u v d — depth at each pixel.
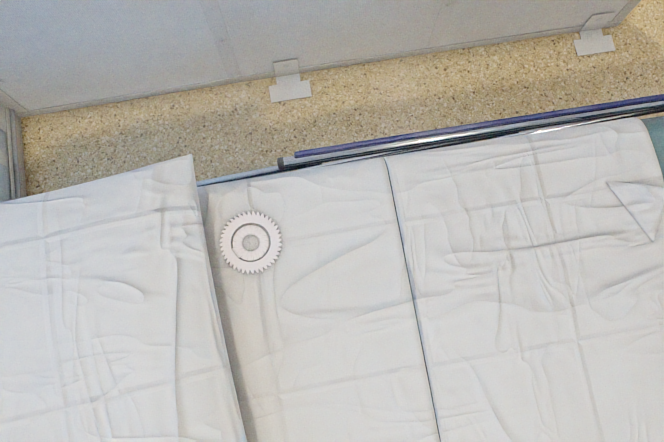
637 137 0.963
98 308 0.776
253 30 1.498
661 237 0.934
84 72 1.558
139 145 1.730
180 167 0.871
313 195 0.943
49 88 1.608
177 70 1.635
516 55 1.787
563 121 1.117
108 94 1.703
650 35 1.803
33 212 0.827
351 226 0.935
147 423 0.755
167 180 0.855
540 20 1.700
